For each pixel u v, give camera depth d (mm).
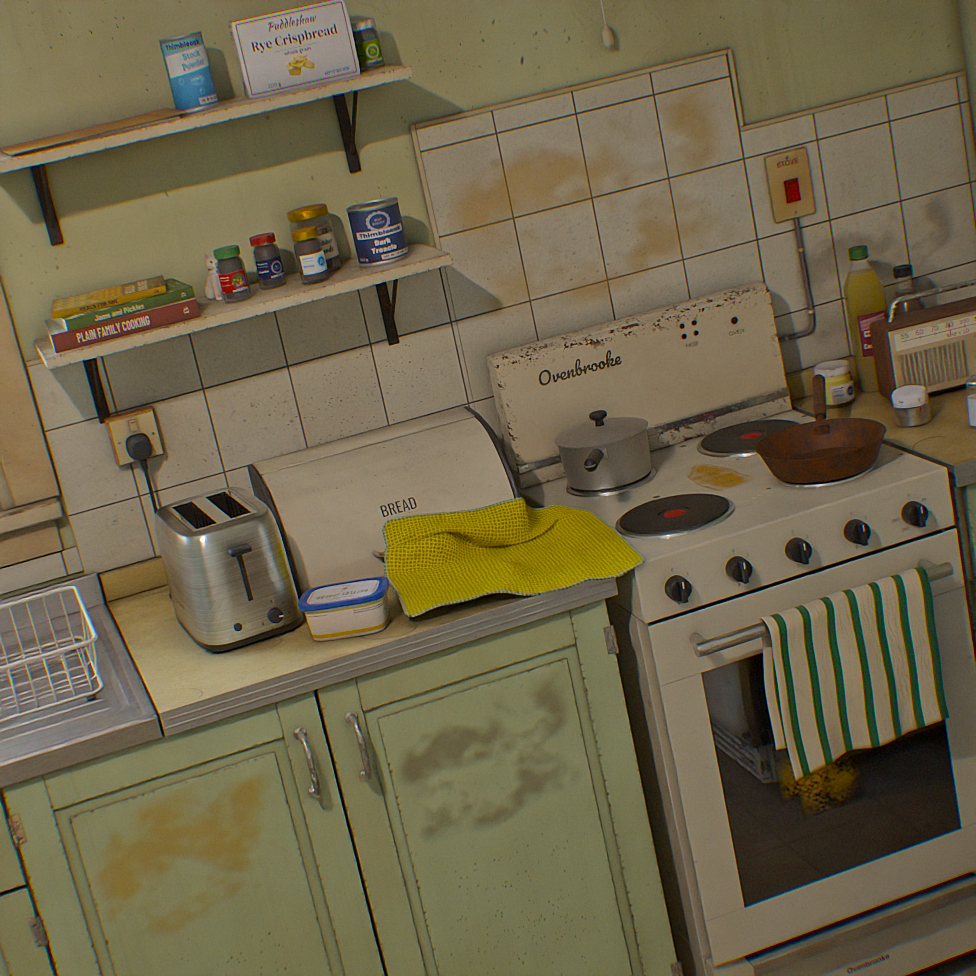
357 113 3255
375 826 2883
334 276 3155
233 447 3306
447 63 3285
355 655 2801
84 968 2788
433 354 3382
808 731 2969
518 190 3366
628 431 3258
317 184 3260
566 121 3367
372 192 3292
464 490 3121
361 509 3090
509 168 3353
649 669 2986
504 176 3353
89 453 3231
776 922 3107
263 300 3072
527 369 3357
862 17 3506
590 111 3377
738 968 3115
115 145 2934
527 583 2898
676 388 3447
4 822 2704
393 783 2880
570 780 2972
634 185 3432
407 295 3344
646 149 3424
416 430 3231
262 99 3000
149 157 3164
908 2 3528
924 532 3044
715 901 3062
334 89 3020
